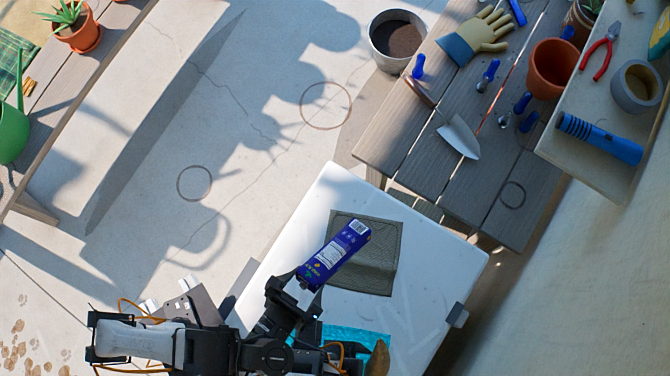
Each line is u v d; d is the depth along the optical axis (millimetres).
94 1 2054
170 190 2320
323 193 1424
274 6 2519
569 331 875
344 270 1373
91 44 1977
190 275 1342
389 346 1329
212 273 2232
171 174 2337
